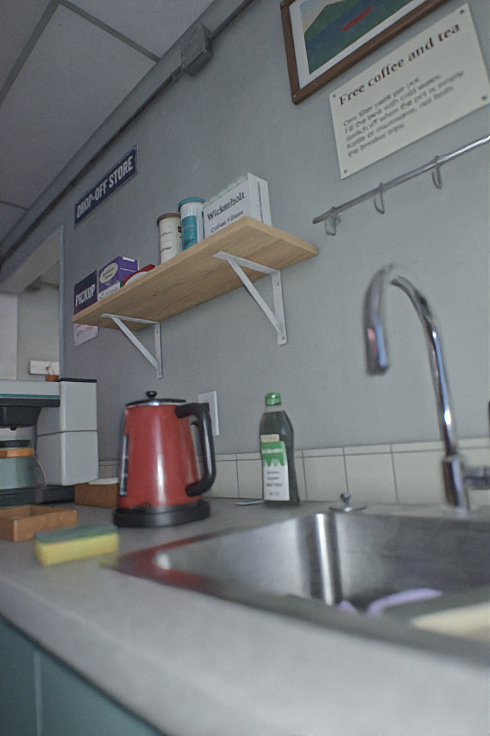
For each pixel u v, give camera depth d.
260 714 0.203
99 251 1.670
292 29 1.028
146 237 1.437
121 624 0.321
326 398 0.903
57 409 1.275
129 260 1.286
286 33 1.029
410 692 0.205
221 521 0.745
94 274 1.678
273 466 0.862
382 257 0.835
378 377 0.824
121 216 1.568
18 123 1.700
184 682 0.243
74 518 0.756
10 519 0.692
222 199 0.963
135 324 1.349
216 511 0.865
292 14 1.031
